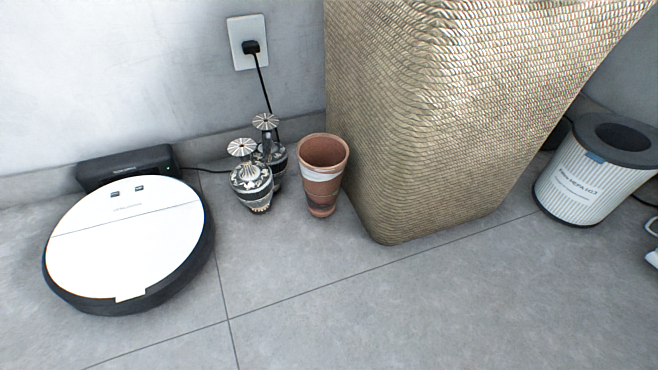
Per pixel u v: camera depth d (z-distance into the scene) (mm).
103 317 692
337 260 796
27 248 791
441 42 434
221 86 859
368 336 687
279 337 680
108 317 692
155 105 830
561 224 885
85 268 671
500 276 783
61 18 646
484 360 662
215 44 782
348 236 840
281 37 827
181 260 692
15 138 766
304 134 1050
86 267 673
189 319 697
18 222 837
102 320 688
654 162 719
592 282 778
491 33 443
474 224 877
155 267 679
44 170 831
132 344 660
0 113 725
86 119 791
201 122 908
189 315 702
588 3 467
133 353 649
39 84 708
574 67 562
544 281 777
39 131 772
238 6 744
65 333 671
